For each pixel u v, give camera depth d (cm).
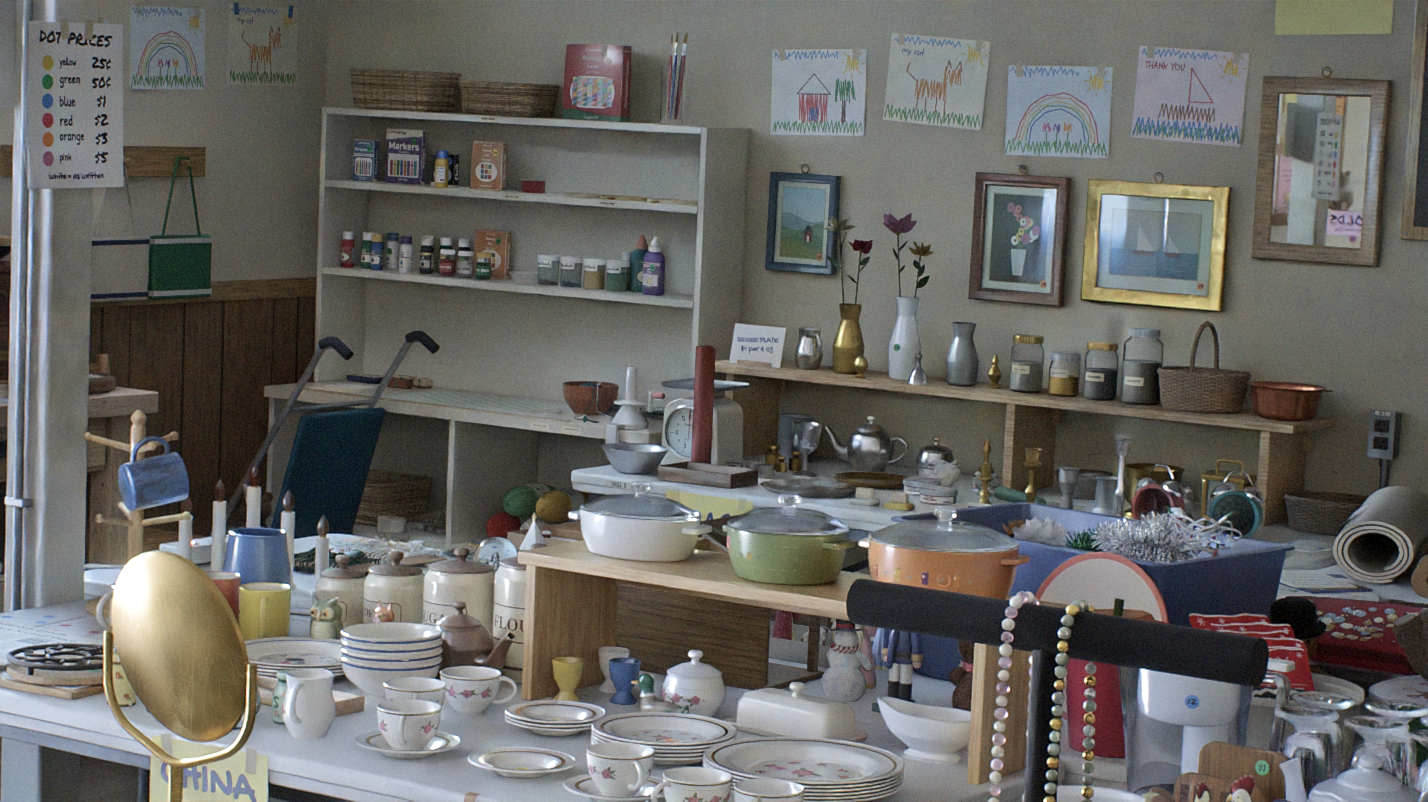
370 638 430.4
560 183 792.8
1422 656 421.4
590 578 448.7
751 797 361.8
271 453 806.8
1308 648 442.6
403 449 828.9
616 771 376.2
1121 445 649.7
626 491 692.5
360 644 431.3
